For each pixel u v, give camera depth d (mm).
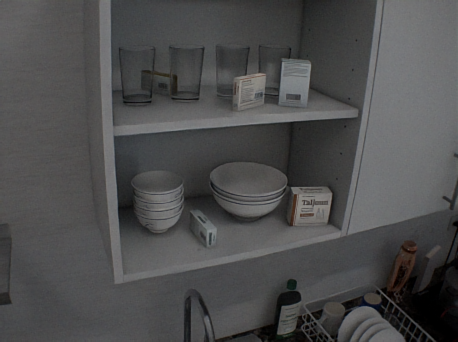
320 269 1472
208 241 892
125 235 923
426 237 1679
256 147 1125
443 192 1103
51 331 1137
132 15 870
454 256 1855
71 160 975
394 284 1559
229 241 926
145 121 719
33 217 989
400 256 1522
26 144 917
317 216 993
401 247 1553
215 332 1392
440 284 1598
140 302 1219
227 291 1335
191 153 1057
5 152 903
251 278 1353
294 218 987
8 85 850
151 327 1274
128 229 947
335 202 997
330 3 913
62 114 925
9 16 795
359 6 826
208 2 922
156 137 1004
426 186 1058
